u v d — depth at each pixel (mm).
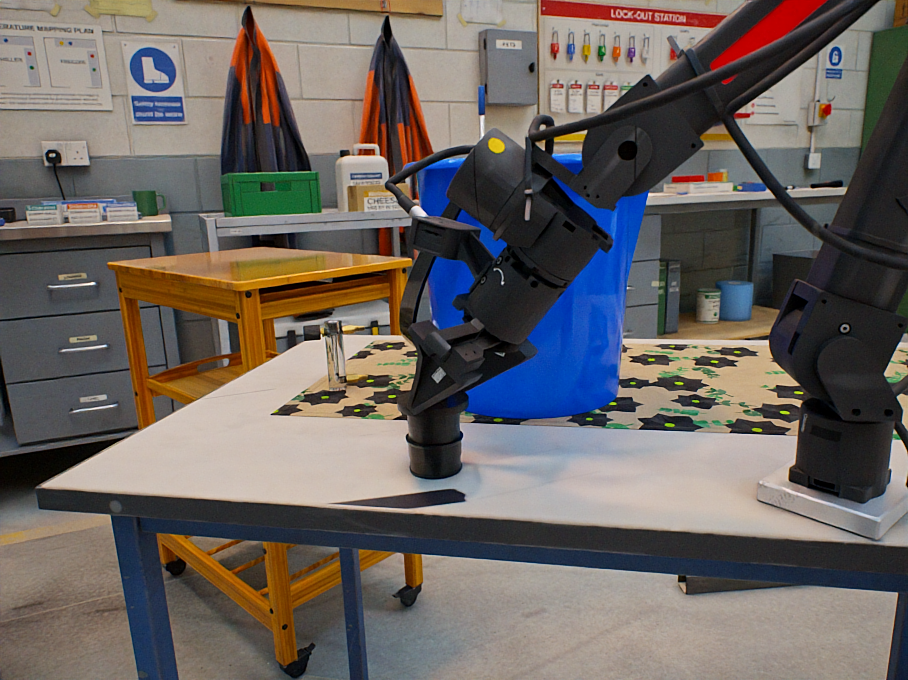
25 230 1953
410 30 2947
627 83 3396
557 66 3251
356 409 753
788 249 4144
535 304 495
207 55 2649
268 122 2663
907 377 503
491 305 501
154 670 653
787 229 4106
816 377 458
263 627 1537
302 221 2246
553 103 3252
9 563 1842
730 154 3809
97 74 2510
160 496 557
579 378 700
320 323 2427
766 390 772
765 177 418
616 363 741
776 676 1335
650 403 740
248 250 1743
